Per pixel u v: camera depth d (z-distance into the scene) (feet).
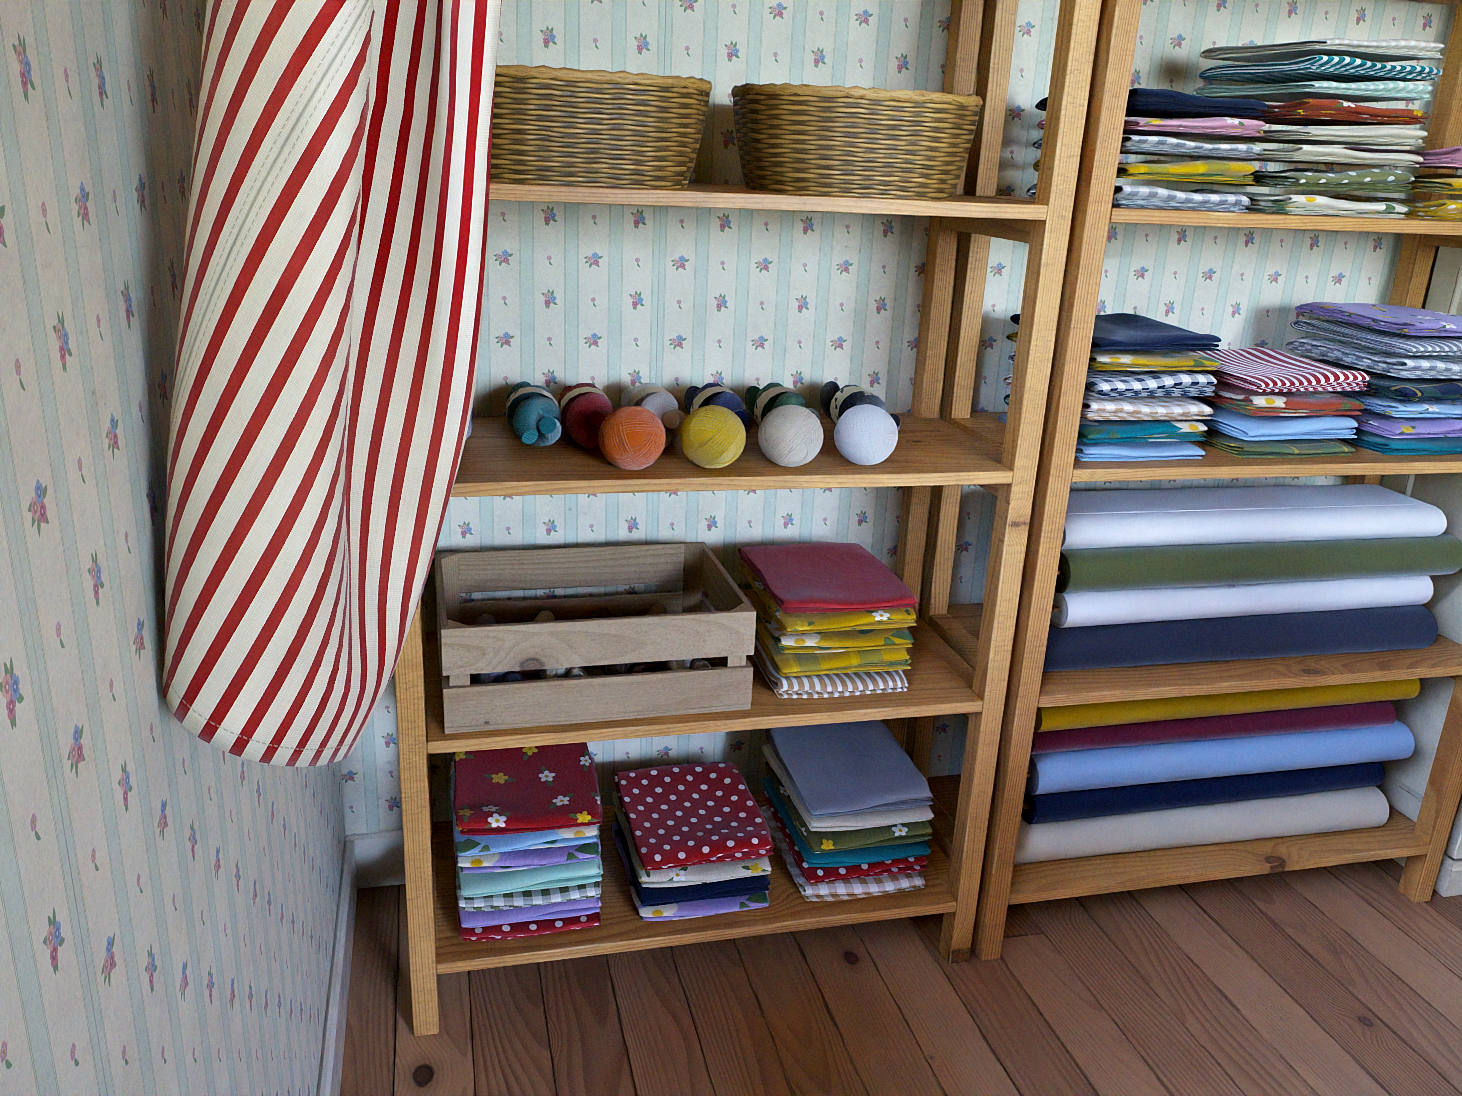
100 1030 1.856
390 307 2.396
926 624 6.430
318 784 5.146
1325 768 6.592
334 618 2.307
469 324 2.387
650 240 5.704
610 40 5.361
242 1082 3.063
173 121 2.657
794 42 5.561
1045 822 6.176
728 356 5.993
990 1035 5.573
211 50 1.974
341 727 2.458
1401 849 6.585
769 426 4.977
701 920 5.677
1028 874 6.175
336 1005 5.113
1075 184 4.796
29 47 1.694
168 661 2.240
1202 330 6.619
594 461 4.993
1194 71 6.096
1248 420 5.713
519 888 5.401
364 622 2.496
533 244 5.576
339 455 2.182
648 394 5.498
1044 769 6.026
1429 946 6.384
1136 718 6.041
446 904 5.703
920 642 6.182
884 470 5.076
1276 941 6.365
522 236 5.552
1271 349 6.229
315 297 2.034
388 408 2.456
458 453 2.527
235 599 2.156
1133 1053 5.503
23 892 1.544
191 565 2.154
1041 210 4.797
